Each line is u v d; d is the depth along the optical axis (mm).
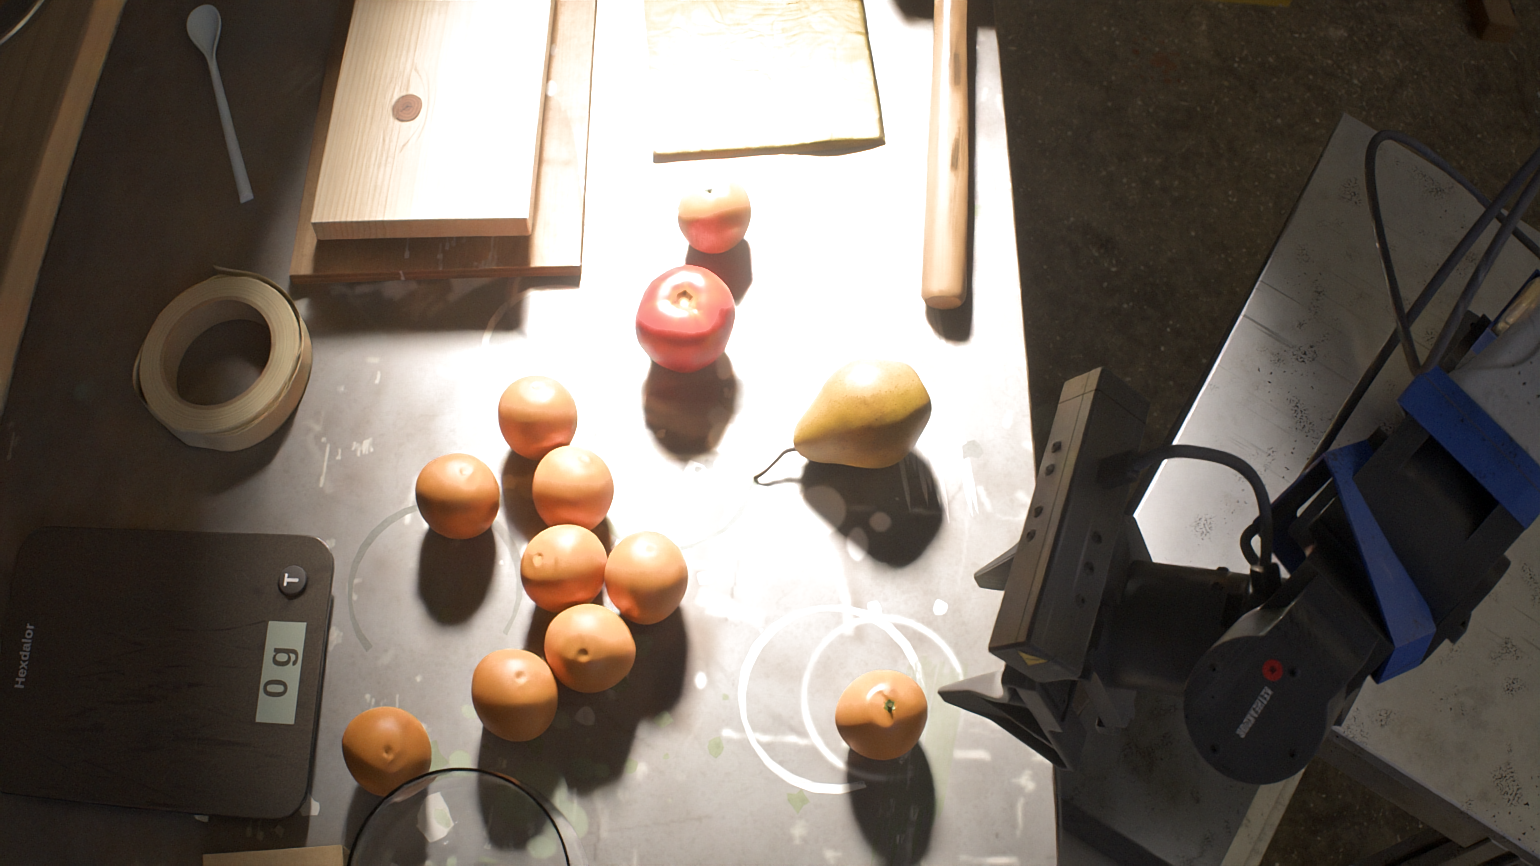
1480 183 2069
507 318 913
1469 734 783
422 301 918
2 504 850
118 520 848
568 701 806
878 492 865
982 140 981
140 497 855
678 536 851
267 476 863
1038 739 667
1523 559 832
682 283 862
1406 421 527
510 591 834
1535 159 505
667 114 981
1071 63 2139
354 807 776
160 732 773
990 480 870
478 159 902
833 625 829
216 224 943
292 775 765
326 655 814
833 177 965
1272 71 2148
